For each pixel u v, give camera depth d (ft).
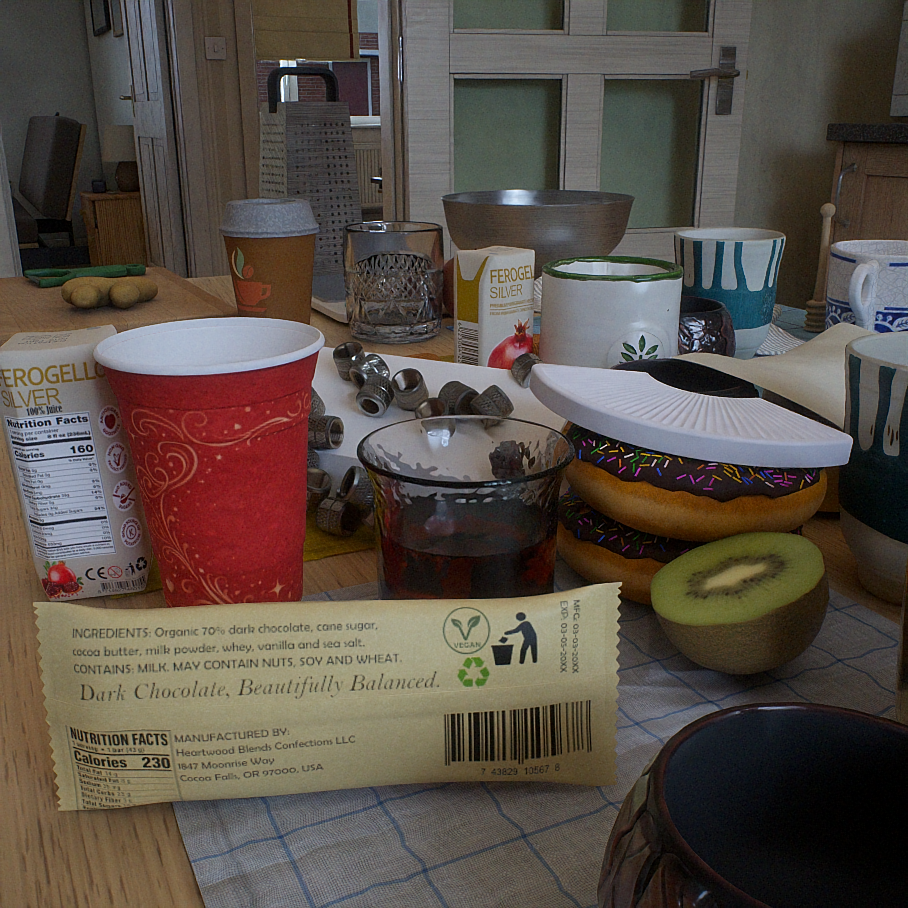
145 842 0.885
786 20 8.494
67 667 0.873
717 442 1.181
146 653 0.862
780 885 0.767
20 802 0.938
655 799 0.628
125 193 17.174
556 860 0.856
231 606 0.882
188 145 13.788
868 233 7.627
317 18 27.044
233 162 14.162
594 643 0.915
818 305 2.864
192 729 0.875
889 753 0.717
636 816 0.635
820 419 1.566
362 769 0.910
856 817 0.762
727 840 0.780
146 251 17.078
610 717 0.932
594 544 1.289
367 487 1.473
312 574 1.399
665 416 1.238
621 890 0.625
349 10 27.365
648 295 1.898
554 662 0.899
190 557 1.151
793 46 8.604
